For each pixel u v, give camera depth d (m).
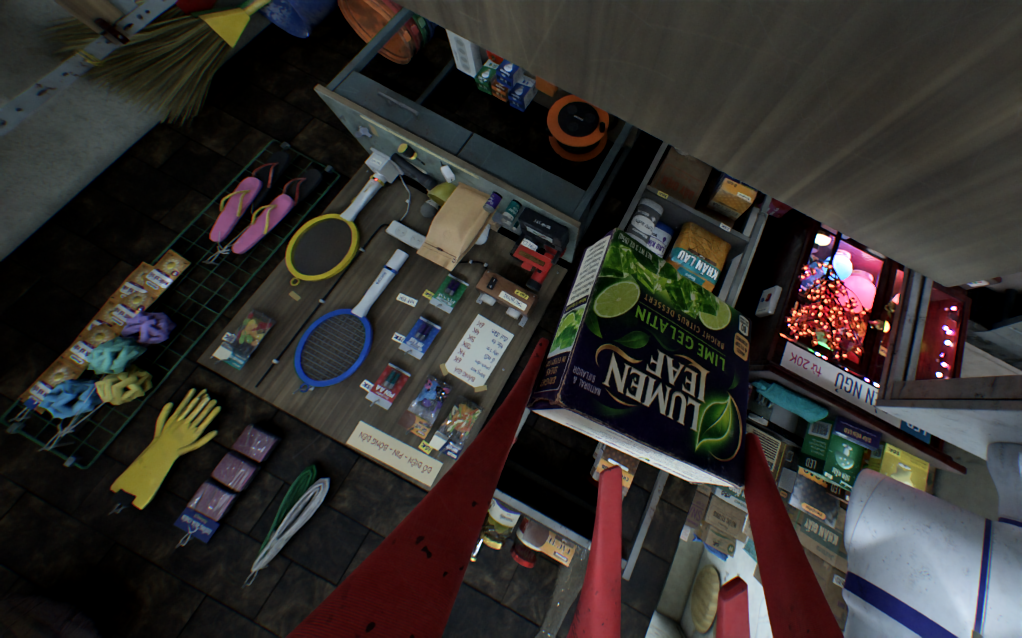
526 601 1.150
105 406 1.165
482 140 1.170
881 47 0.172
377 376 1.262
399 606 0.070
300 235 1.322
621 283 0.145
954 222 0.235
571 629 0.203
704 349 0.157
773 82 0.211
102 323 1.193
